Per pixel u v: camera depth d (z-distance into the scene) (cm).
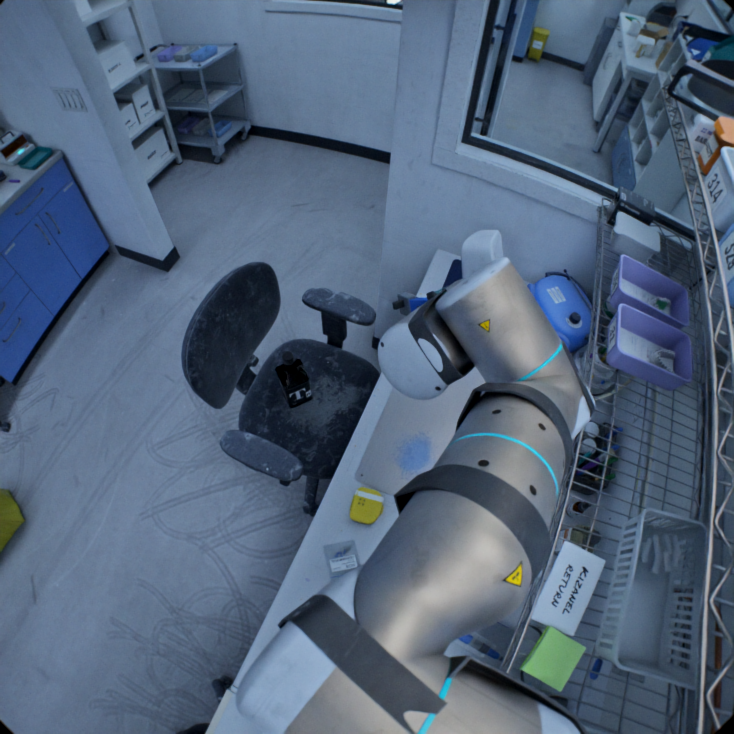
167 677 136.5
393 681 16.2
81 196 195.7
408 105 97.2
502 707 15.8
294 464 111.0
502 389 35.2
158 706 129.9
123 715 126.9
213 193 271.5
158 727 125.8
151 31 230.2
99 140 152.4
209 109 241.4
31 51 118.4
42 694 128.1
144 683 134.1
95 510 170.7
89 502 172.3
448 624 20.4
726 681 66.8
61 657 135.6
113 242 235.1
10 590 147.1
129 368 207.0
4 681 129.3
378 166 284.6
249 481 181.5
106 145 154.1
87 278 235.3
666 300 73.5
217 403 116.1
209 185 276.2
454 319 43.9
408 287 163.0
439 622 20.0
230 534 170.0
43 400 196.6
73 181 185.0
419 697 15.6
